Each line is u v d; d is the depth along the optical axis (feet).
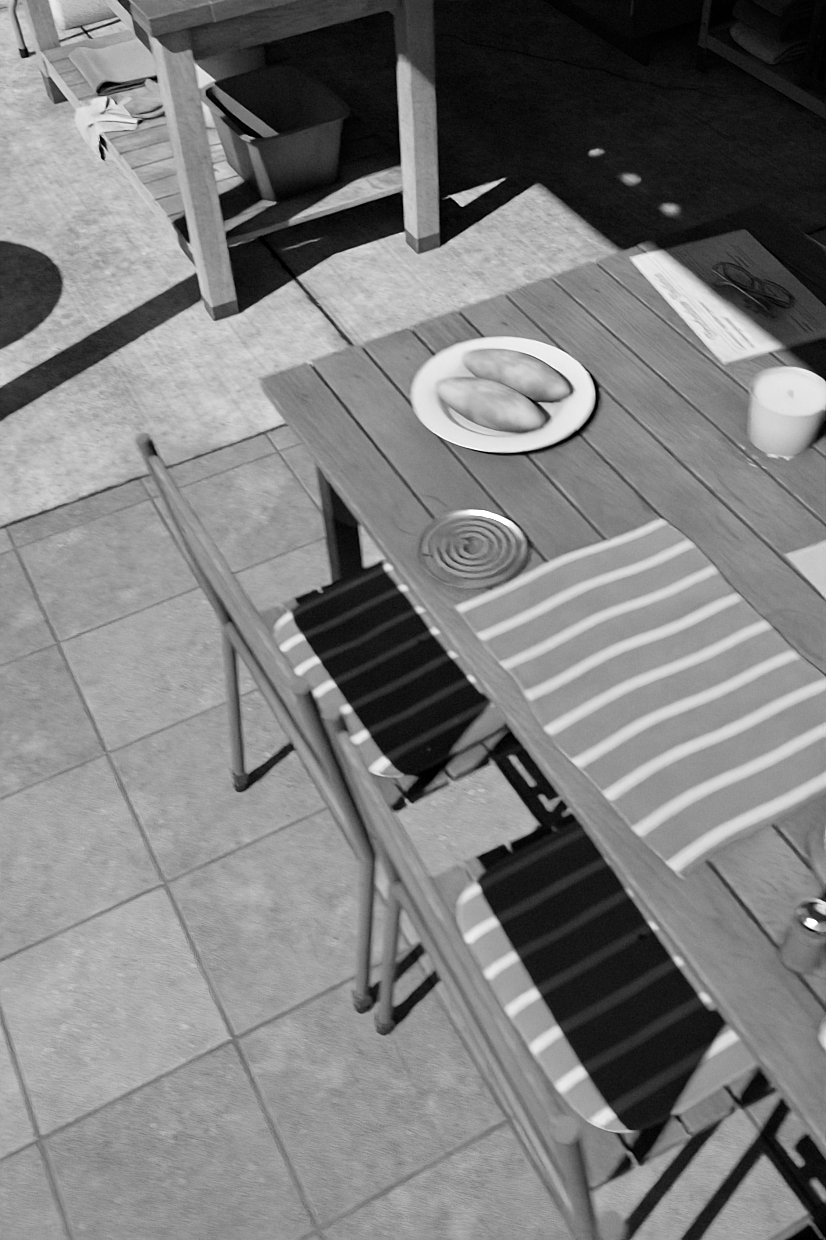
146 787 7.144
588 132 12.079
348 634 5.793
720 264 5.977
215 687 7.619
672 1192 5.562
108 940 6.505
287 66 10.675
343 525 6.219
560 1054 4.406
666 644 4.543
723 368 5.634
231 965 6.381
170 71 8.656
